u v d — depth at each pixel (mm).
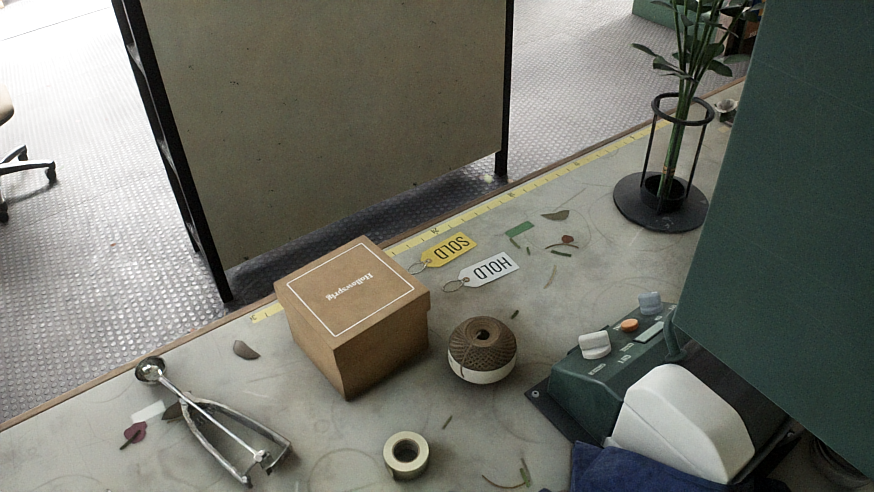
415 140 2187
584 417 625
